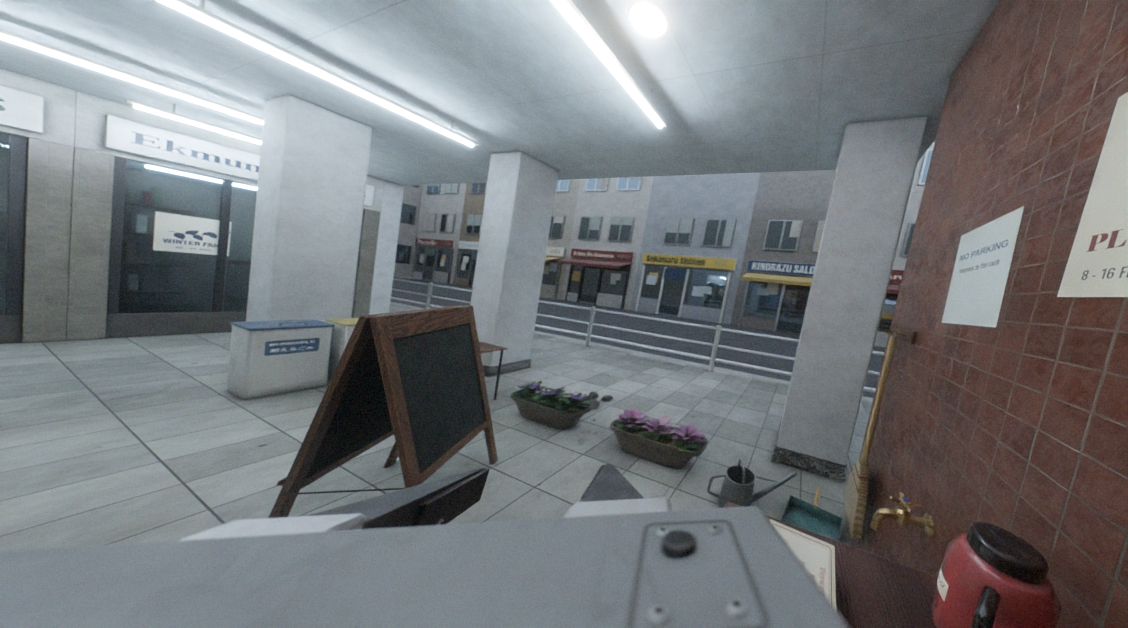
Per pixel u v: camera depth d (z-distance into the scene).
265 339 1.804
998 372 0.561
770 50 1.193
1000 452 0.513
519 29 1.224
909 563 0.728
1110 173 0.420
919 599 0.399
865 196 1.574
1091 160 0.458
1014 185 0.638
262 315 2.073
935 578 0.434
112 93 2.218
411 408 0.992
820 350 1.651
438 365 1.133
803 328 1.683
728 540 0.050
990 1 0.922
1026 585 0.310
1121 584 0.309
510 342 2.715
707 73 1.356
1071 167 0.494
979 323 0.653
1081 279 0.430
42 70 1.989
